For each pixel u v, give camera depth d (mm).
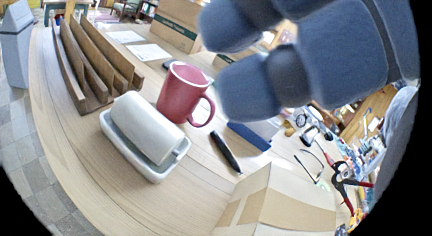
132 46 442
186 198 131
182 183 151
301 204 78
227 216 105
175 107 231
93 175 99
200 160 200
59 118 125
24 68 483
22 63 443
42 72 151
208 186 160
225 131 291
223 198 146
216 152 229
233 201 131
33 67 136
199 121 287
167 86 228
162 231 75
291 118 510
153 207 103
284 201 85
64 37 227
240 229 67
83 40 250
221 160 215
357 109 1608
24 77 487
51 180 260
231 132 296
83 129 142
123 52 385
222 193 154
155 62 425
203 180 167
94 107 181
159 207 106
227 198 147
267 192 97
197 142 234
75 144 116
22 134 266
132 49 424
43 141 77
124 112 147
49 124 104
